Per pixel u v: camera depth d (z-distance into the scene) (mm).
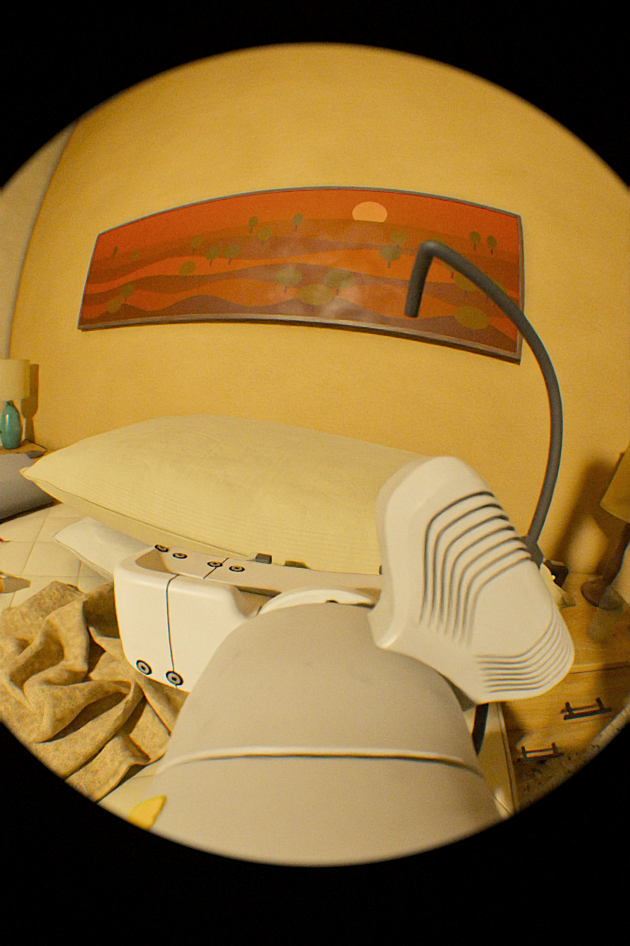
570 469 621
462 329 613
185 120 647
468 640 60
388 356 692
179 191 719
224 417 519
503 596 58
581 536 635
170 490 278
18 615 236
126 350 864
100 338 887
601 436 580
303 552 253
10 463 534
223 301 730
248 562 163
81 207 825
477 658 59
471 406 666
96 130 730
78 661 229
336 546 249
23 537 421
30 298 988
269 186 661
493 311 585
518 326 68
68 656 229
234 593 102
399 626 60
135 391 880
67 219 855
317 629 66
